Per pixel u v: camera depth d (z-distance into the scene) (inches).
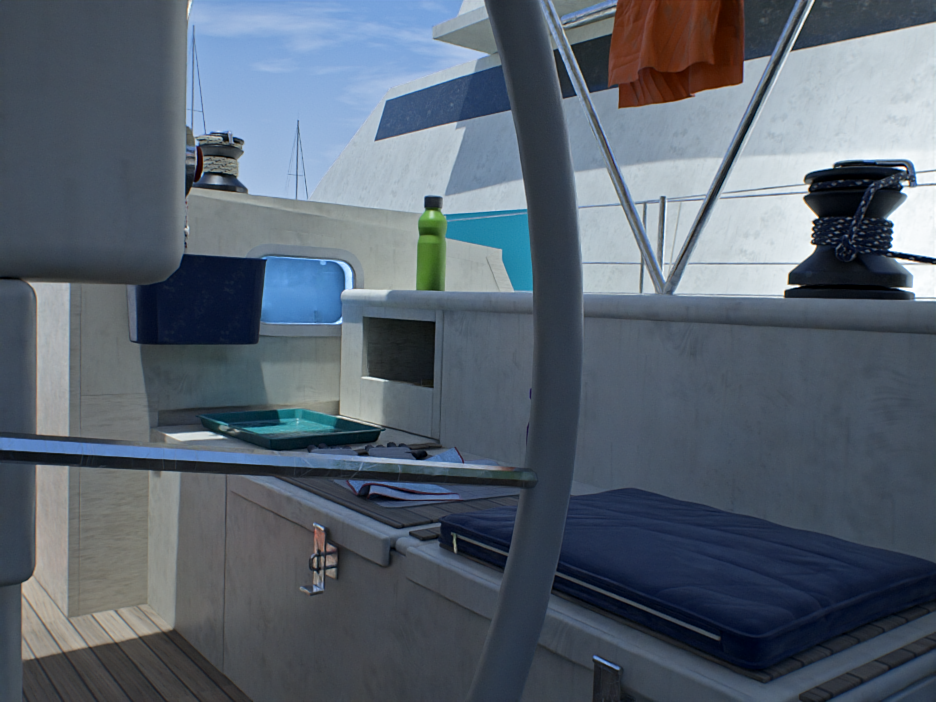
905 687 31.71
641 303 57.16
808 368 48.16
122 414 76.95
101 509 76.43
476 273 100.53
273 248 84.48
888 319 44.13
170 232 16.52
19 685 16.47
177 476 72.67
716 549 37.74
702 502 53.95
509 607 18.89
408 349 90.20
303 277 90.94
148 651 68.99
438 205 85.28
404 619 45.31
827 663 31.31
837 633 32.88
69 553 75.04
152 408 78.55
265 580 58.97
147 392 78.17
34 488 15.42
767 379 50.22
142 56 15.90
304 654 54.47
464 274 99.46
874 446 45.24
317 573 51.16
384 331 88.21
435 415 76.66
